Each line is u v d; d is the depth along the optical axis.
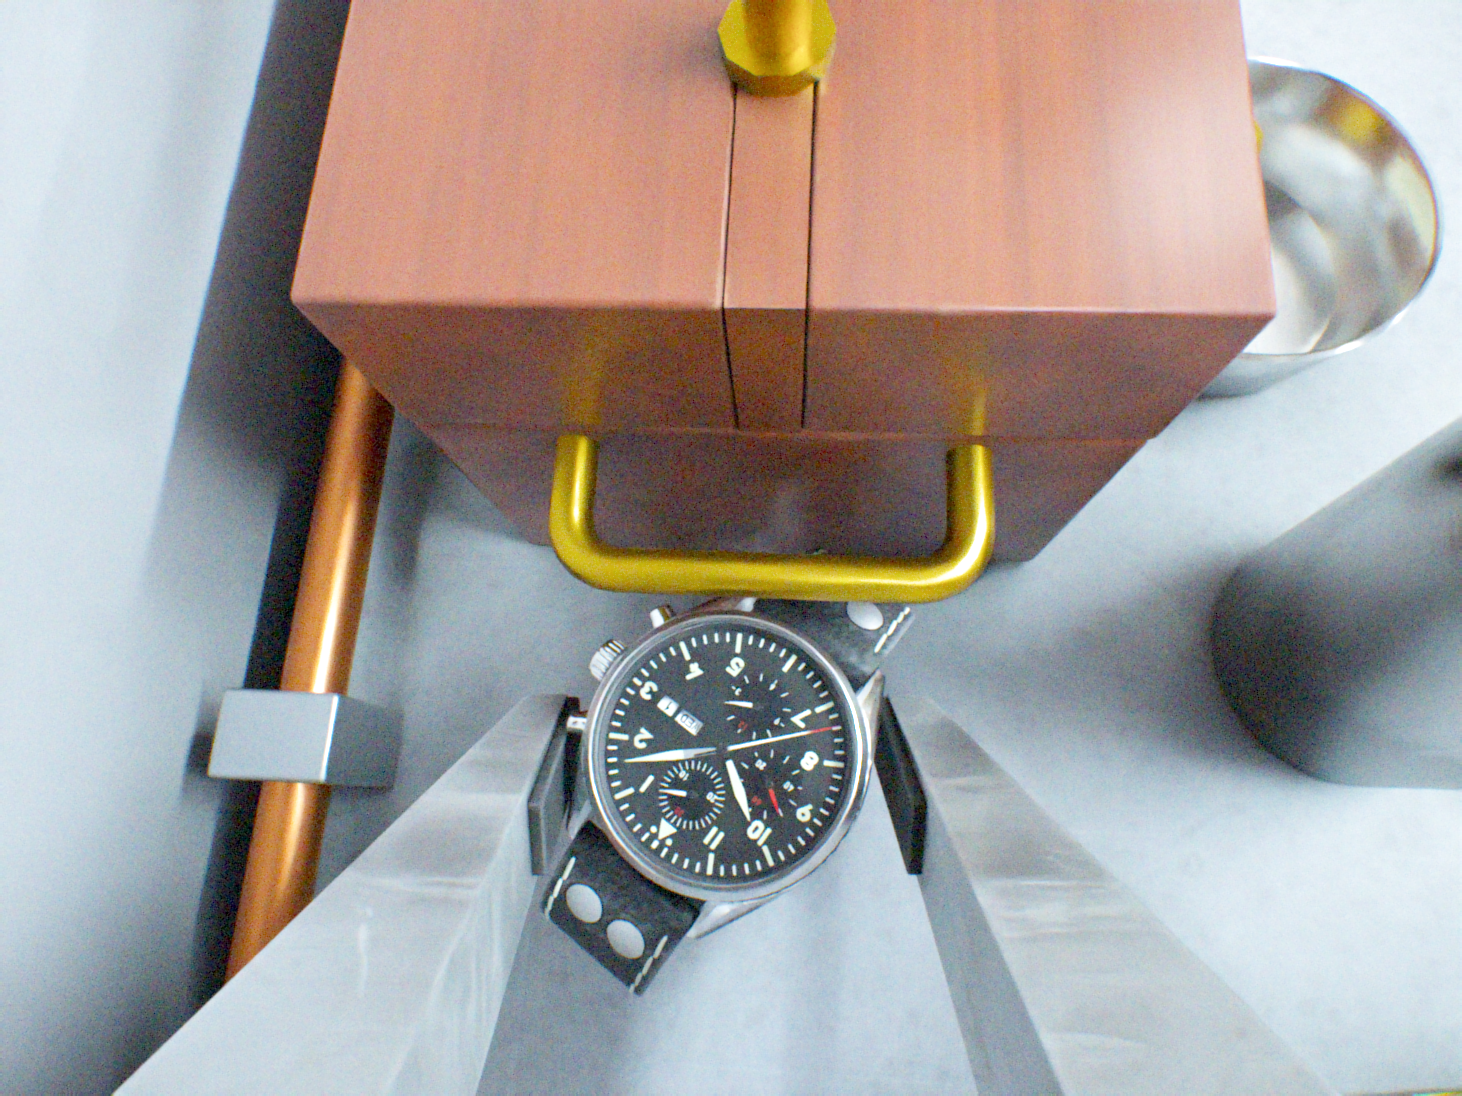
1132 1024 0.078
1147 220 0.099
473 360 0.115
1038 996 0.081
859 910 0.175
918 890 0.175
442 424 0.136
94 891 0.156
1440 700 0.122
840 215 0.102
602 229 0.103
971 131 0.104
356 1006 0.080
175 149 0.169
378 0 0.114
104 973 0.159
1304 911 0.170
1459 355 0.198
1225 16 0.106
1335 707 0.145
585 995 0.174
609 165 0.105
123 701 0.161
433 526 0.202
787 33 0.102
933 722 0.139
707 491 0.158
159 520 0.168
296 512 0.214
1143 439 0.129
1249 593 0.169
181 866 0.178
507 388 0.122
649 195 0.104
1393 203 0.187
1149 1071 0.073
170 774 0.174
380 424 0.185
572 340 0.108
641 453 0.142
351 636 0.174
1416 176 0.182
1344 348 0.171
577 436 0.136
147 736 0.167
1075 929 0.090
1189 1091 0.071
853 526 0.173
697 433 0.134
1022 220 0.100
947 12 0.108
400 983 0.083
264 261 0.198
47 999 0.147
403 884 0.098
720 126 0.106
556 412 0.129
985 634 0.188
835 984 0.171
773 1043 0.169
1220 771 0.178
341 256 0.104
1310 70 0.188
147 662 0.167
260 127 0.195
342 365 0.187
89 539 0.152
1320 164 0.199
